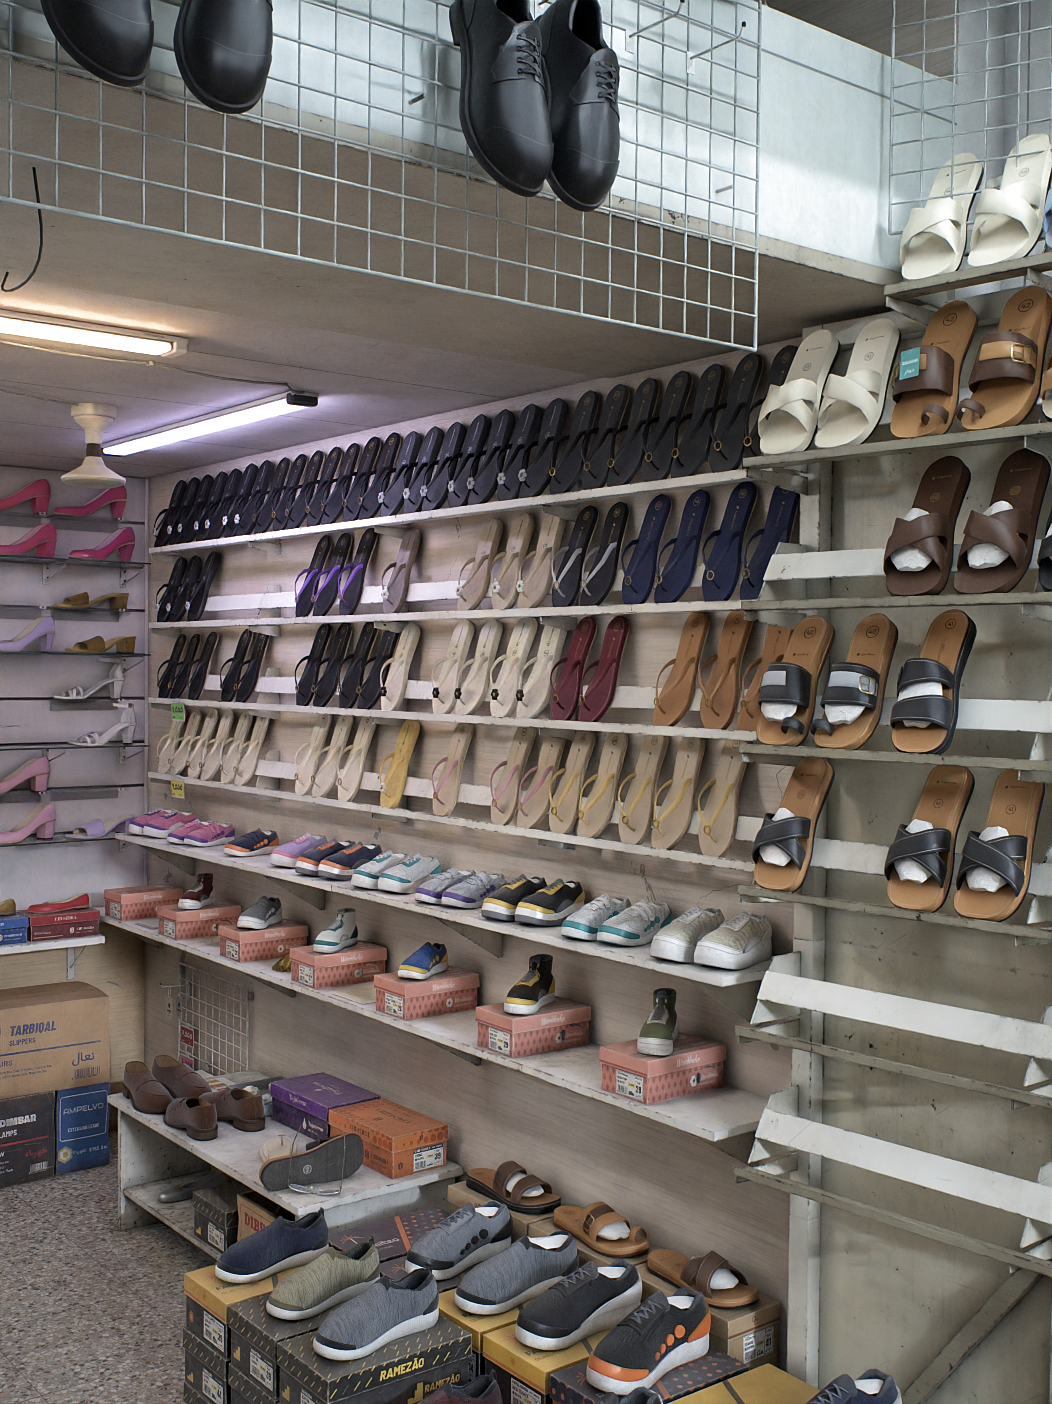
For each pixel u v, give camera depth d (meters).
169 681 4.960
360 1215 3.666
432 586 3.825
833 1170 2.804
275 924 4.435
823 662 2.669
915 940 2.671
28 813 5.106
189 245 2.324
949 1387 2.631
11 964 5.106
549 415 3.487
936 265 2.396
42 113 1.769
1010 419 2.293
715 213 2.273
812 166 2.405
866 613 2.738
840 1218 2.794
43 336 2.874
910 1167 2.502
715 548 3.030
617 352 3.086
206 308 2.737
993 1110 2.564
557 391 3.519
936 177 2.494
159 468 5.064
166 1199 4.286
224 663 4.705
